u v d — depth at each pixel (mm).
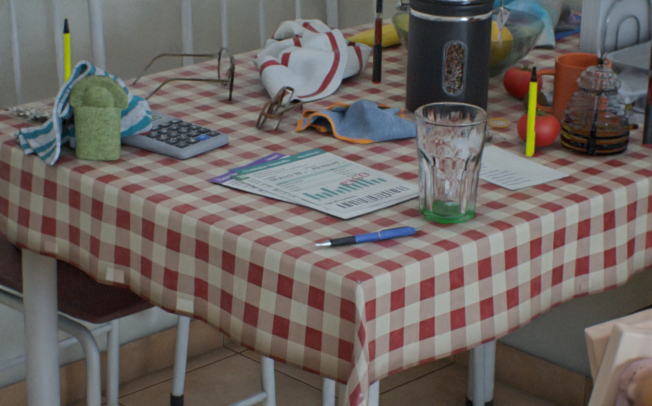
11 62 3330
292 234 2320
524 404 3666
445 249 2288
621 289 3504
